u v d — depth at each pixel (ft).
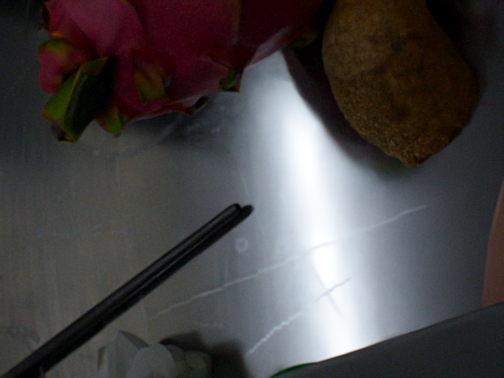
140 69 0.828
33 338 1.267
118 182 1.173
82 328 1.171
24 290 1.290
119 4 0.809
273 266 0.994
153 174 1.130
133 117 0.871
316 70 0.976
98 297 1.182
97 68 0.807
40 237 1.274
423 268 0.873
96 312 1.151
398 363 0.203
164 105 0.885
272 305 0.991
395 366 0.204
